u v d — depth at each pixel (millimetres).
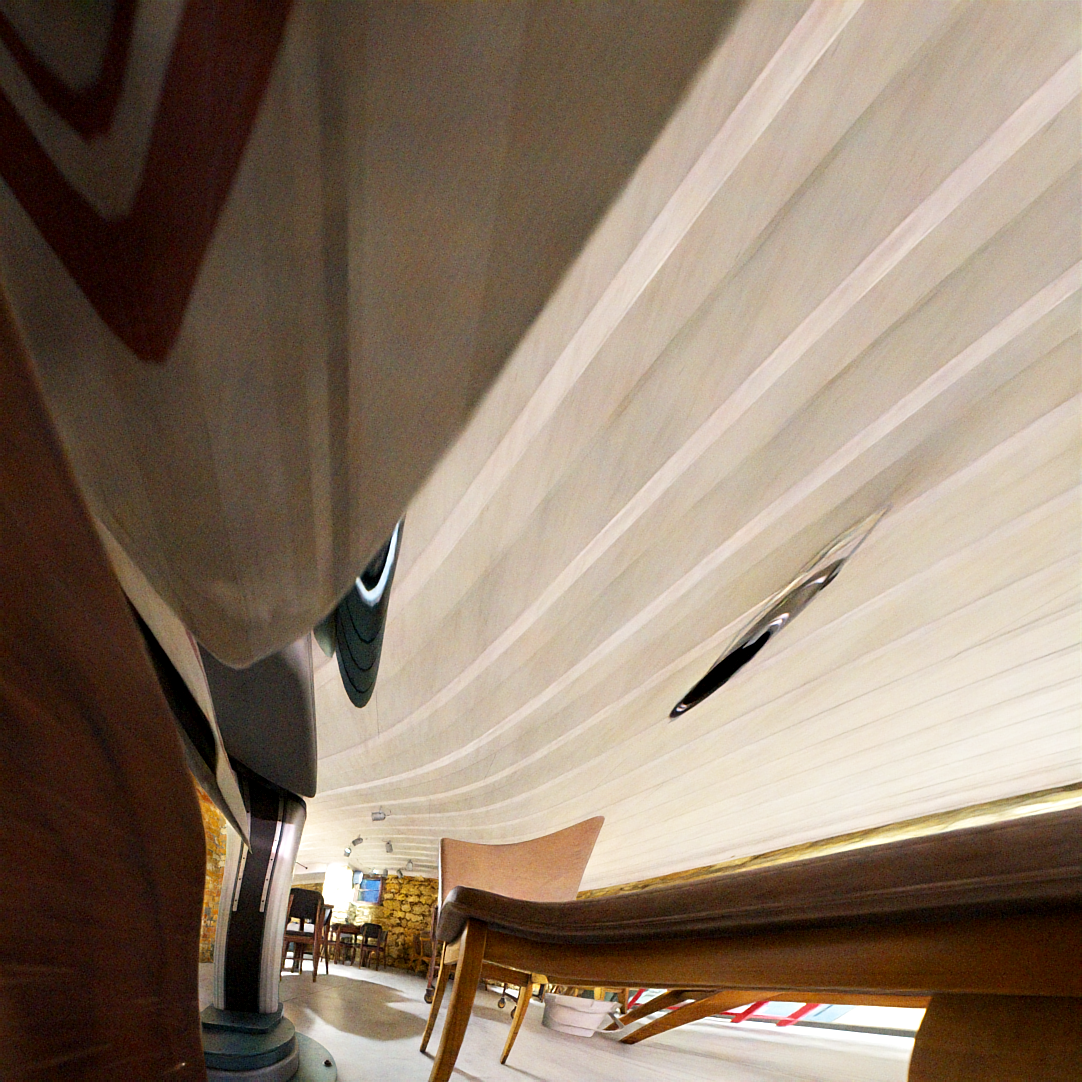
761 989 273
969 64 1276
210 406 150
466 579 1469
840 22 1203
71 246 157
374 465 129
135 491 160
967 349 1516
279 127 134
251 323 141
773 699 2177
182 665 182
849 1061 1657
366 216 126
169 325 153
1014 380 1597
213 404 150
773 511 1589
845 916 212
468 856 614
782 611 1701
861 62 1225
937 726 2706
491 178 116
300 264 134
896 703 2459
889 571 1868
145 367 158
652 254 1266
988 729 2861
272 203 136
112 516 158
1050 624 2281
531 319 115
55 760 73
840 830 3556
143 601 173
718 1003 1113
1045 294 1498
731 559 1628
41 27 155
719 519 1560
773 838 3562
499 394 1323
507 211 115
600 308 1285
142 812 83
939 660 2294
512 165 115
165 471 160
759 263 1316
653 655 1787
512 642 1587
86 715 78
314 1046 664
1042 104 1323
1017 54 1288
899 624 2063
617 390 1336
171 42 143
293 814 465
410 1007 1547
